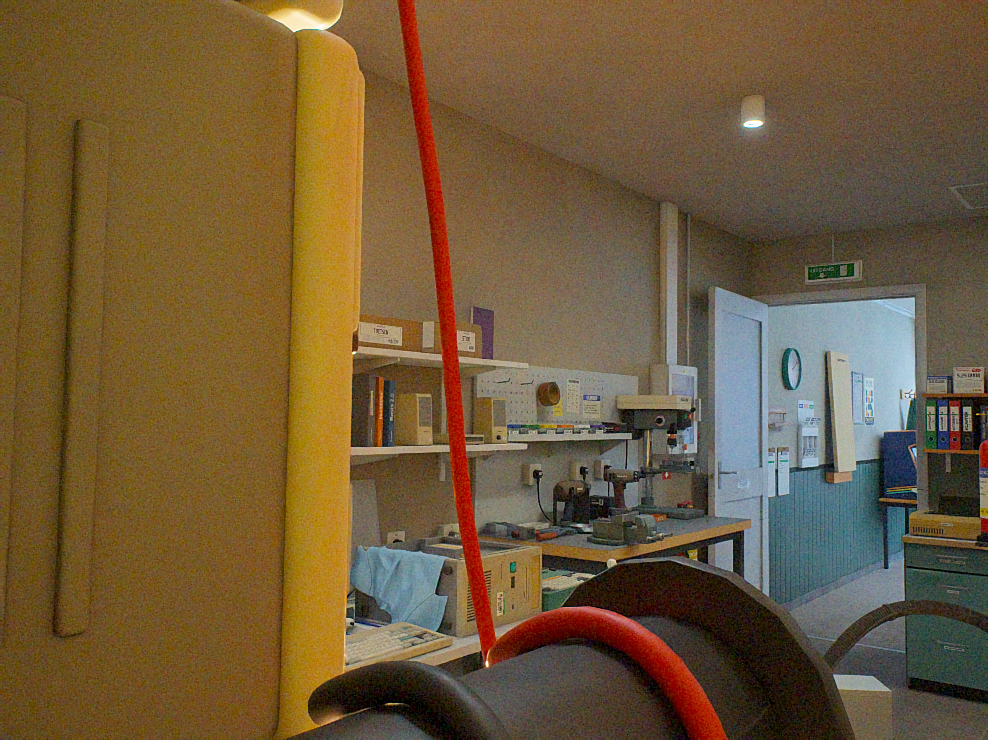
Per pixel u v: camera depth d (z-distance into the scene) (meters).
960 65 2.861
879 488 8.104
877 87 3.052
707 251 5.152
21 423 0.115
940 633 4.268
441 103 3.259
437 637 2.159
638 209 4.480
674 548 3.445
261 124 0.146
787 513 6.139
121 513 0.125
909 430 7.920
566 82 3.039
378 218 2.984
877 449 8.080
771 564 5.870
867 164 3.956
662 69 2.916
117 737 0.124
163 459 0.131
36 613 0.116
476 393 3.357
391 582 2.375
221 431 0.139
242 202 0.143
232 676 0.139
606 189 4.224
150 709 0.128
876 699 3.131
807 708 0.102
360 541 2.816
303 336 0.150
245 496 0.142
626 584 0.117
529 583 2.490
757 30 2.619
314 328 0.151
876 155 3.822
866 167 4.002
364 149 2.939
